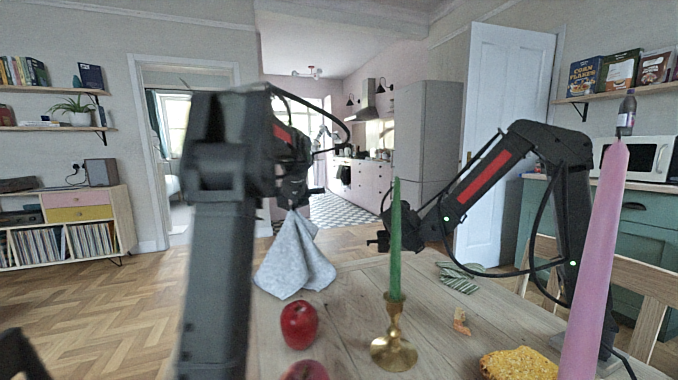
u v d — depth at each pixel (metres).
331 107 6.193
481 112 2.066
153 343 1.556
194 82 5.655
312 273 0.745
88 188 2.404
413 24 3.499
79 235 2.422
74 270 2.532
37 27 2.338
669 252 1.391
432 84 2.906
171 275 2.393
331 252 2.845
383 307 0.634
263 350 0.507
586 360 0.192
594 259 0.181
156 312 1.852
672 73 1.568
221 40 2.840
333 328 0.564
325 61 5.302
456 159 3.213
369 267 0.847
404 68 4.199
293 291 0.678
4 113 2.281
